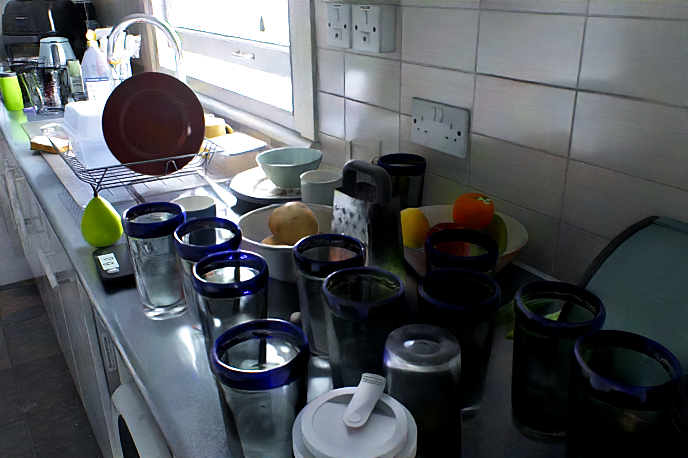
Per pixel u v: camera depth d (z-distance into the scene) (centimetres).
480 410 68.0
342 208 81.7
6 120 211.6
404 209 97.1
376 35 113.8
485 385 72.1
